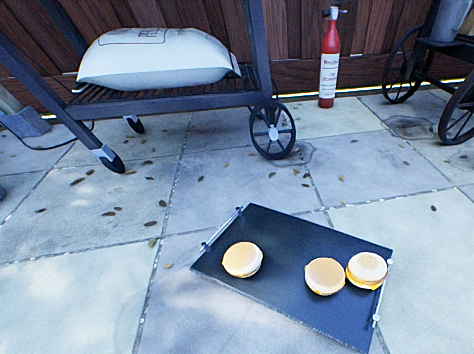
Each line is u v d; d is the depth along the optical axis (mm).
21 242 547
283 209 619
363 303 410
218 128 960
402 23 1100
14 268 497
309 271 394
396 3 1038
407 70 981
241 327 411
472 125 964
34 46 881
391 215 602
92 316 425
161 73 567
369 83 1310
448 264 498
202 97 597
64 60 945
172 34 555
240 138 899
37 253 525
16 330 409
